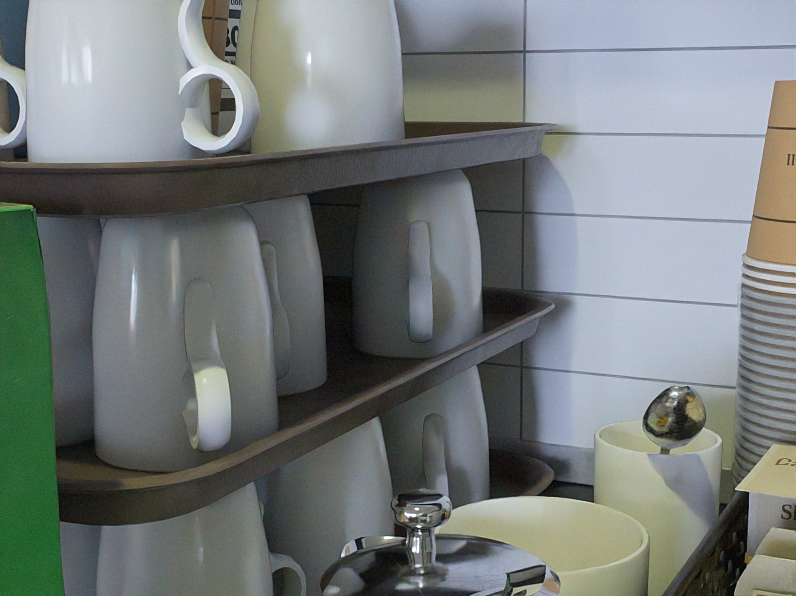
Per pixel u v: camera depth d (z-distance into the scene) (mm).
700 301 718
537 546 569
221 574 459
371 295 636
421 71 774
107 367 453
